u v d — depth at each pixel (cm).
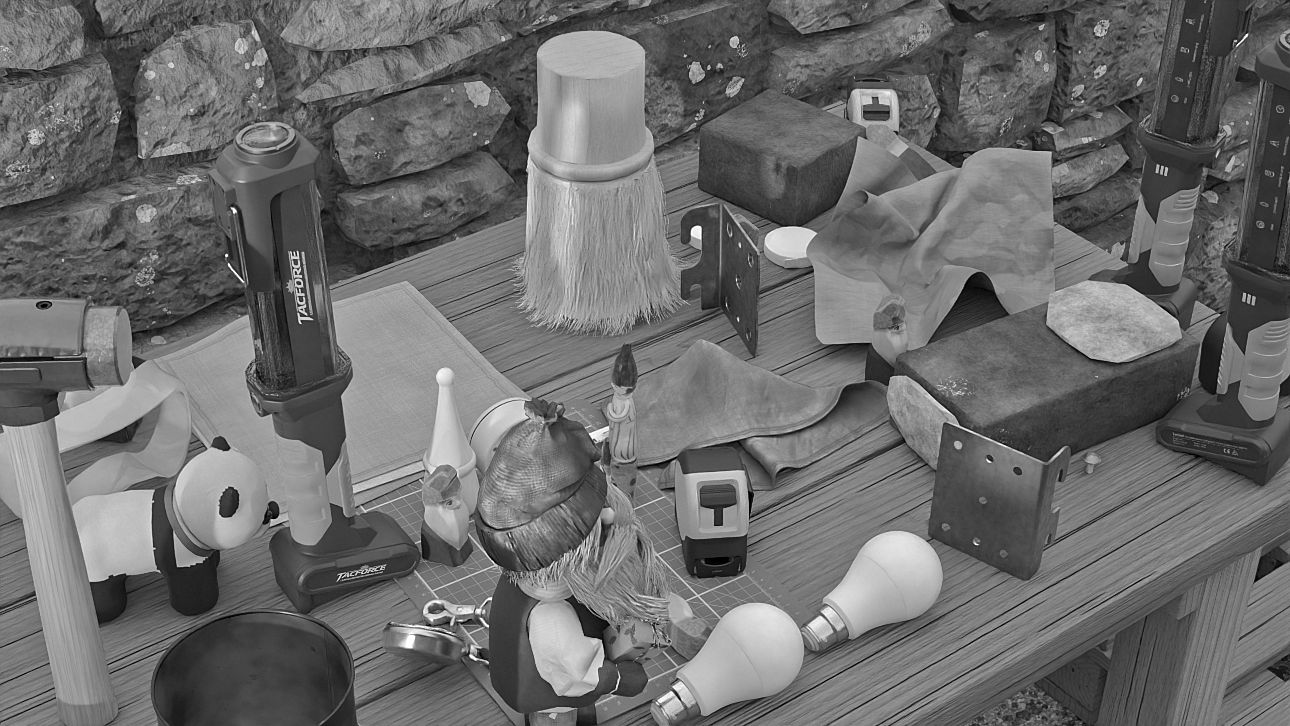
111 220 185.2
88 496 130.9
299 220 116.4
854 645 130.6
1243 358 140.7
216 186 114.3
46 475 112.0
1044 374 145.1
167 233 188.6
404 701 125.7
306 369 122.3
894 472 145.8
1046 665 133.0
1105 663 234.1
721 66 226.2
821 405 151.5
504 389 152.9
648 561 114.9
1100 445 148.9
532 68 211.9
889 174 170.9
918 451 146.0
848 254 165.0
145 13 178.4
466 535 136.2
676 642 128.9
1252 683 230.0
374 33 194.4
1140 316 149.5
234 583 134.5
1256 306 137.7
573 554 109.9
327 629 102.2
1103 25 265.8
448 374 134.3
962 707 128.5
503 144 215.1
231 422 148.8
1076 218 281.4
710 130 174.8
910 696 126.8
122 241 186.5
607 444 139.1
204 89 185.4
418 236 208.4
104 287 187.7
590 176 153.3
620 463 138.6
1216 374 152.0
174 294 192.9
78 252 184.8
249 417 149.4
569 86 150.2
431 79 202.0
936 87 256.1
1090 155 277.2
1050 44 261.4
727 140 173.7
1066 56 265.4
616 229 156.1
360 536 132.0
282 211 115.4
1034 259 165.7
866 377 154.9
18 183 178.4
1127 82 273.6
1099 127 274.3
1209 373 153.1
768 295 164.9
